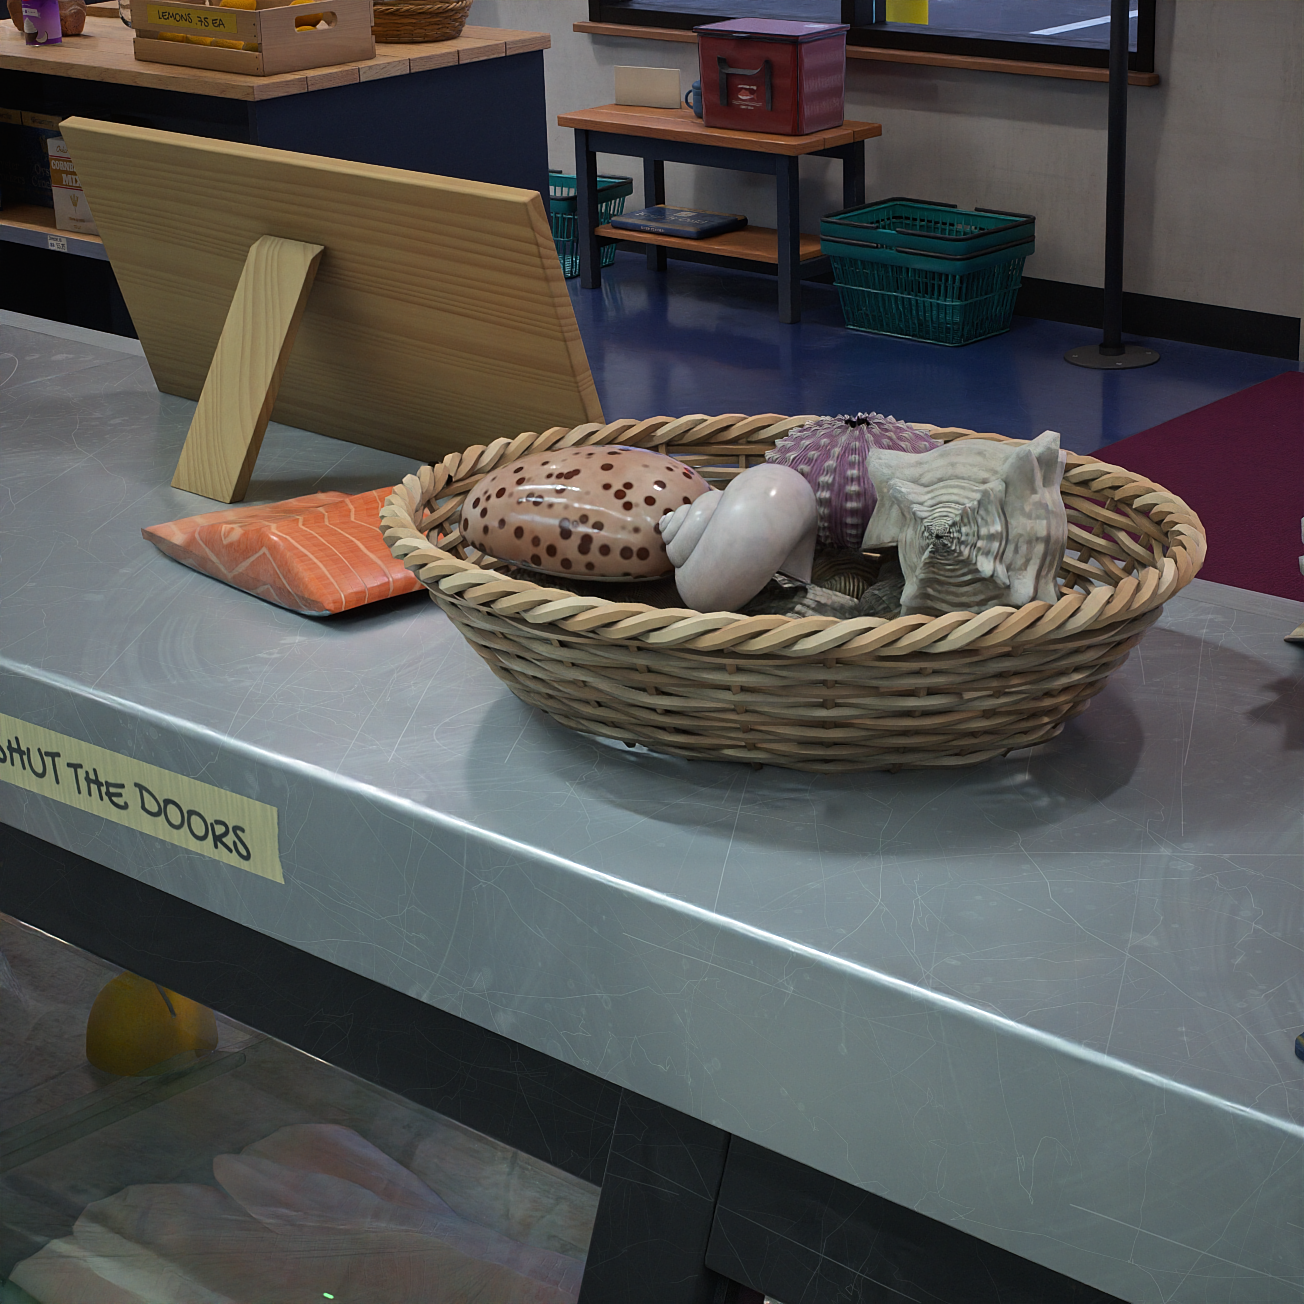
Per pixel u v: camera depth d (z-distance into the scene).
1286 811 0.805
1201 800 0.814
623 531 0.858
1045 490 0.820
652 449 0.984
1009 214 6.721
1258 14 6.230
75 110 5.924
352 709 0.905
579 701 0.851
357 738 0.881
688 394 6.298
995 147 6.814
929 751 0.826
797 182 6.796
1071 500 0.921
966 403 6.151
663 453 0.982
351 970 0.872
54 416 1.261
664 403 6.232
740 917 0.751
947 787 0.829
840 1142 0.742
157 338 1.268
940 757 0.832
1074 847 0.786
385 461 1.175
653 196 7.437
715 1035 0.764
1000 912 0.748
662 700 0.820
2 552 1.074
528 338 1.070
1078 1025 0.687
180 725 0.901
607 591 0.900
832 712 0.805
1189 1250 0.670
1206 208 6.458
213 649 0.963
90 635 0.981
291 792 0.868
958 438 0.955
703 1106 0.776
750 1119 0.764
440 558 0.846
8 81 6.128
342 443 1.203
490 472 0.957
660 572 0.863
